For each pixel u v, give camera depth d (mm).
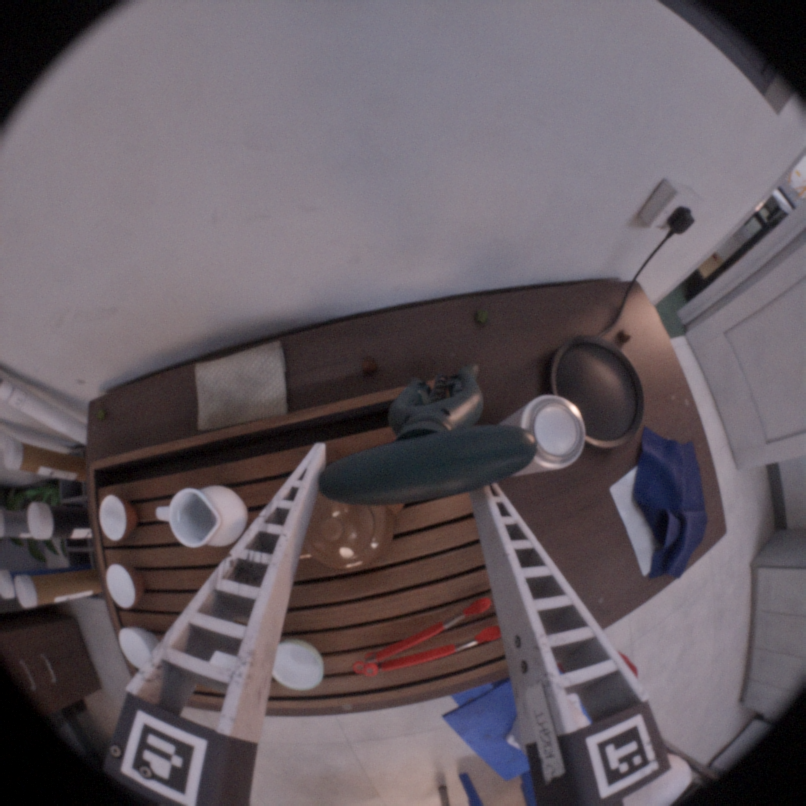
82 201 137
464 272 445
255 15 79
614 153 246
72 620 596
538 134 227
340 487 108
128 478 338
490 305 460
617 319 463
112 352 342
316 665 245
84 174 117
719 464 1044
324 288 400
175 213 209
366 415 385
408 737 676
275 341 425
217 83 118
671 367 450
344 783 560
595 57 132
